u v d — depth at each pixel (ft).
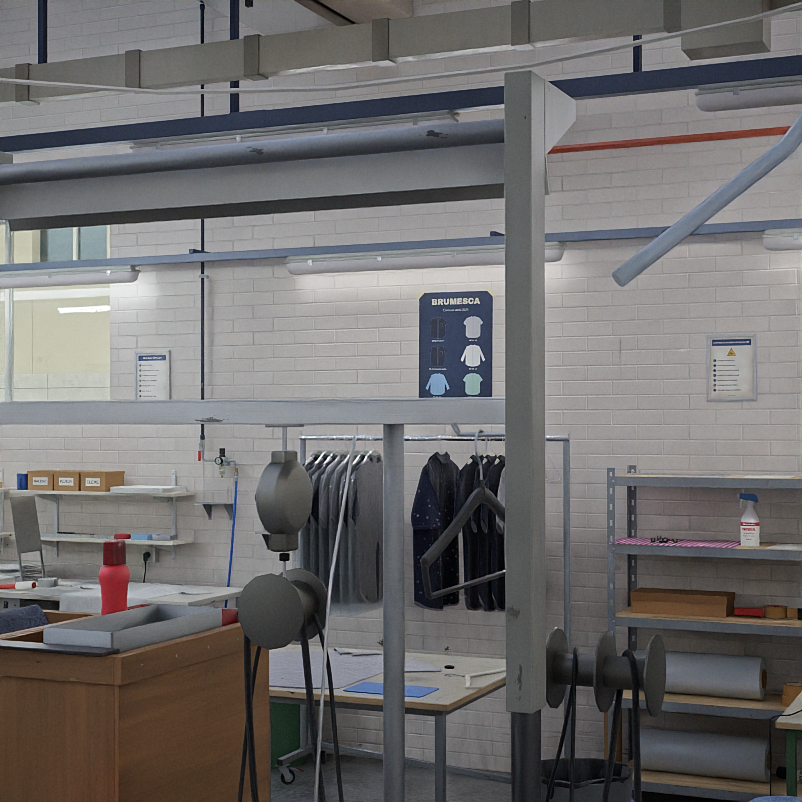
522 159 6.400
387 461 6.942
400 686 6.930
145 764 9.169
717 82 17.589
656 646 7.327
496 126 6.571
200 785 9.770
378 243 24.698
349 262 24.839
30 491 27.346
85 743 9.002
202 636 9.693
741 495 21.661
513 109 6.420
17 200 7.881
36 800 9.150
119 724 8.911
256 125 20.209
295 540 6.988
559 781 16.392
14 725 9.228
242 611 6.906
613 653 7.549
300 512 6.968
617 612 22.454
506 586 6.409
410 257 24.365
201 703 9.787
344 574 23.296
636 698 7.222
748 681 21.599
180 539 26.596
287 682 16.387
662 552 21.726
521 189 6.400
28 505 26.638
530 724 6.402
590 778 17.472
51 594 24.941
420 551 22.464
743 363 22.696
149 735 9.212
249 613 6.890
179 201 7.430
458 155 6.840
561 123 6.795
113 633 9.083
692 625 21.530
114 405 7.322
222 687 10.041
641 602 22.358
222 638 9.931
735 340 22.751
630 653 7.338
